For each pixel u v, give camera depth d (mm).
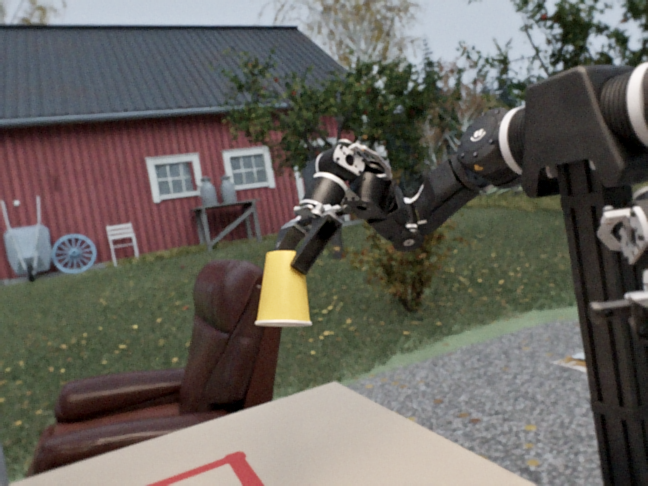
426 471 767
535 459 2074
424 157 7693
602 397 703
